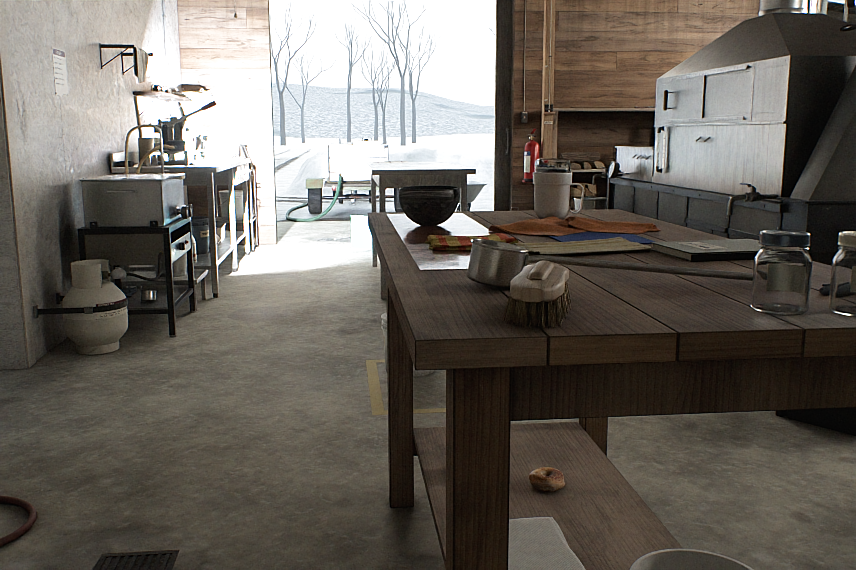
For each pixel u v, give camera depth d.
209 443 2.914
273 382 3.630
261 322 4.794
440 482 2.056
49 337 4.180
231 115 7.958
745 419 3.138
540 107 8.253
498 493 0.990
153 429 3.055
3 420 3.158
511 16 8.232
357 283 6.040
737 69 4.430
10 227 3.739
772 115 4.110
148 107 6.474
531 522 1.834
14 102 3.793
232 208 6.470
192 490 2.529
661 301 1.095
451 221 2.099
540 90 8.224
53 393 3.487
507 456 0.983
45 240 4.153
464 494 0.986
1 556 2.136
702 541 2.201
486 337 0.905
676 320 0.984
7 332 3.820
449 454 1.008
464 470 0.980
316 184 11.049
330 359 3.999
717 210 4.699
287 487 2.548
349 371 3.795
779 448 2.848
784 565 2.077
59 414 3.224
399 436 2.366
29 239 3.940
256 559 2.116
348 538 2.225
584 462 2.177
